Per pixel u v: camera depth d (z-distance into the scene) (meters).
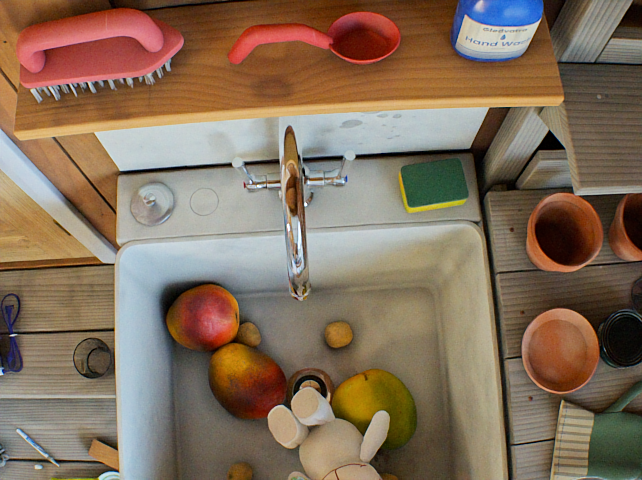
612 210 1.056
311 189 1.082
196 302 1.223
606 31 0.662
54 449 1.641
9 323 1.518
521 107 0.884
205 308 1.216
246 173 0.989
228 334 1.240
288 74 0.666
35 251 1.507
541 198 1.062
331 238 1.097
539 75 0.665
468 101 0.661
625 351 0.966
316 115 0.950
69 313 1.550
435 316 1.349
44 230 1.368
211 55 0.673
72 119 0.657
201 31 0.681
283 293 1.363
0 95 0.827
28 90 0.668
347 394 1.212
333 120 0.968
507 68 0.667
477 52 0.648
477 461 1.105
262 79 0.665
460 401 1.212
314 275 1.277
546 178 1.026
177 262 1.162
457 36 0.645
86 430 1.654
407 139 1.043
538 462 0.957
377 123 0.984
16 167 1.014
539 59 0.670
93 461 1.805
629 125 0.705
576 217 0.992
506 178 1.077
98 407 1.669
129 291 1.102
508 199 1.062
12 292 1.564
